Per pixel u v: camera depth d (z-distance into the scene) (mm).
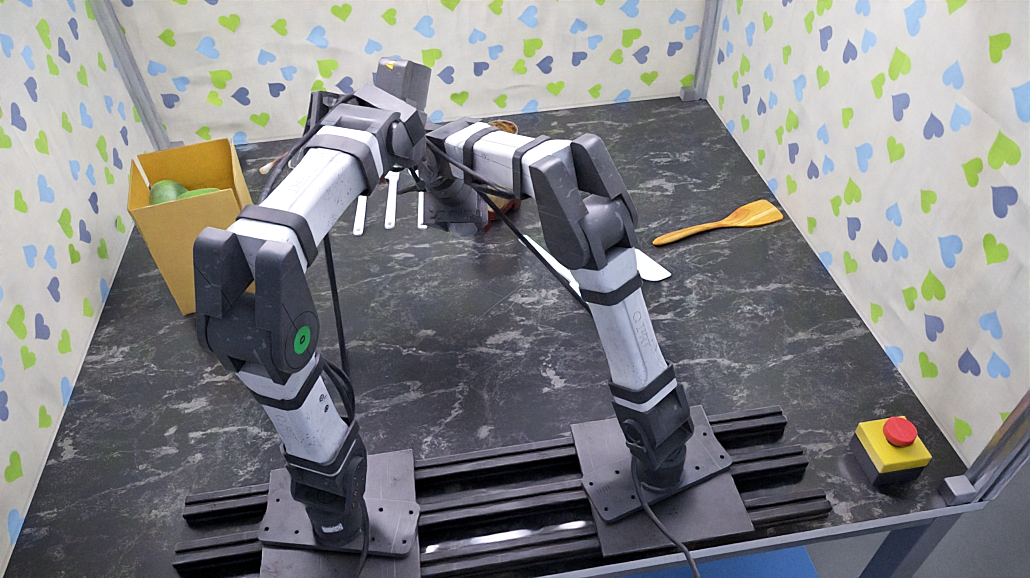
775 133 1416
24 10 1146
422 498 983
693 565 855
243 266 645
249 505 952
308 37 1516
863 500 960
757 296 1246
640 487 934
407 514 916
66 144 1223
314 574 873
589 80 1689
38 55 1170
